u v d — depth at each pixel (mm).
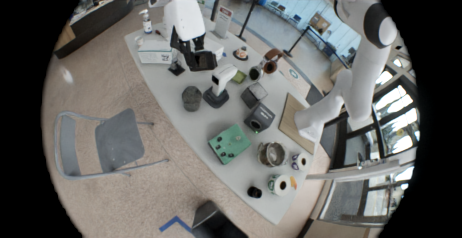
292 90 697
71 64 717
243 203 969
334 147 1753
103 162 410
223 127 450
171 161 952
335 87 358
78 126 631
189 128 409
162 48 421
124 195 647
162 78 455
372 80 171
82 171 498
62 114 179
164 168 905
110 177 654
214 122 448
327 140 1736
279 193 351
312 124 483
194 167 997
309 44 4489
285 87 683
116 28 1392
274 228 899
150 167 862
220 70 348
